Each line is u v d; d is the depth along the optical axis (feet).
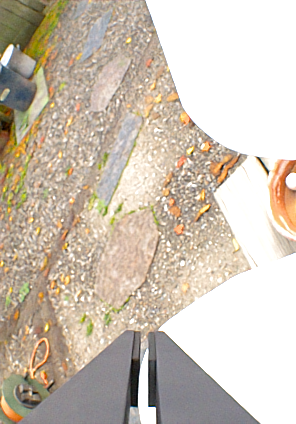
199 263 6.649
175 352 0.428
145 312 7.188
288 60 0.515
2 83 13.222
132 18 10.720
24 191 12.089
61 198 10.448
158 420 0.322
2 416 7.585
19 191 12.402
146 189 8.163
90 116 10.669
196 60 0.611
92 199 9.373
